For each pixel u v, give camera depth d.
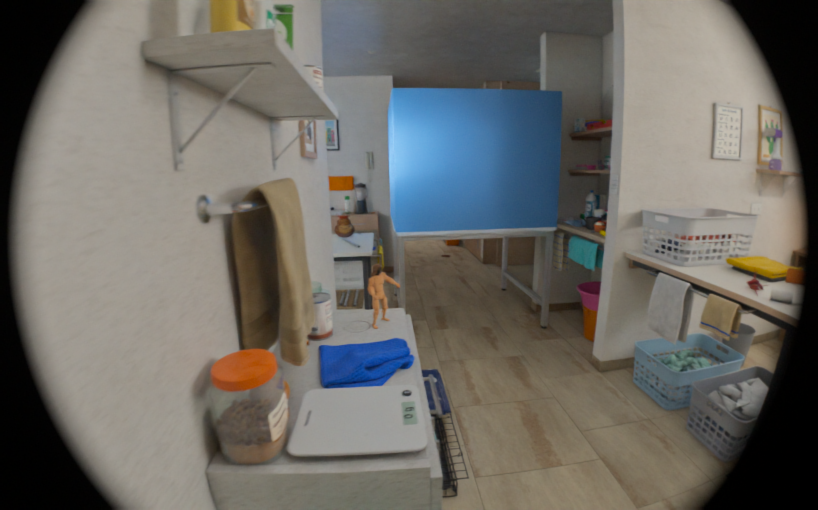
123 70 0.340
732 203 2.000
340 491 0.492
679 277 1.575
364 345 0.861
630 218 1.961
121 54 0.333
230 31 0.373
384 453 0.522
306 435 0.536
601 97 2.797
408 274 4.354
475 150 2.456
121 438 0.313
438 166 2.455
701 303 2.119
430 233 2.550
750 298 1.185
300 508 0.494
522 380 2.107
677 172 1.930
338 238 2.806
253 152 0.761
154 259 0.404
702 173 1.944
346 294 2.766
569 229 2.515
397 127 2.380
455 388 2.054
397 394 0.643
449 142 2.430
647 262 1.802
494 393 1.992
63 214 0.266
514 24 2.549
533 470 1.426
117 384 0.321
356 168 4.206
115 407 0.313
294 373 0.745
